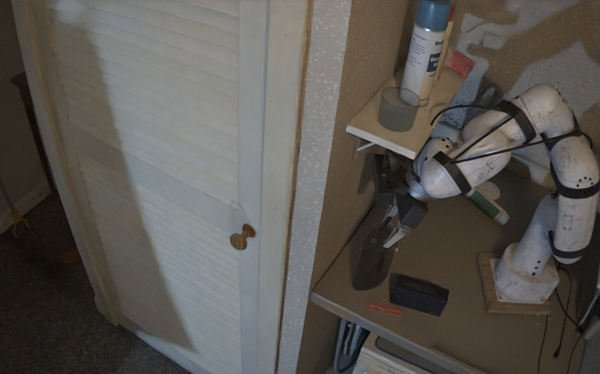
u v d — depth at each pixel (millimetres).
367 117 882
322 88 782
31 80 1218
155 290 1584
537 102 786
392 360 1229
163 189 1188
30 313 2003
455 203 1369
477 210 1355
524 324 1085
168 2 847
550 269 1085
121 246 1542
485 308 1117
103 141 1217
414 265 1202
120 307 1874
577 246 856
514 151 1464
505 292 1112
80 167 1384
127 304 1820
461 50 1374
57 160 1392
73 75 1134
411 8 932
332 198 978
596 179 757
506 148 803
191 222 1218
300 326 1235
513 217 1343
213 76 900
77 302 2076
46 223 2390
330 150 849
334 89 771
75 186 1462
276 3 701
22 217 2404
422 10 798
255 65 815
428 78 876
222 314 1429
